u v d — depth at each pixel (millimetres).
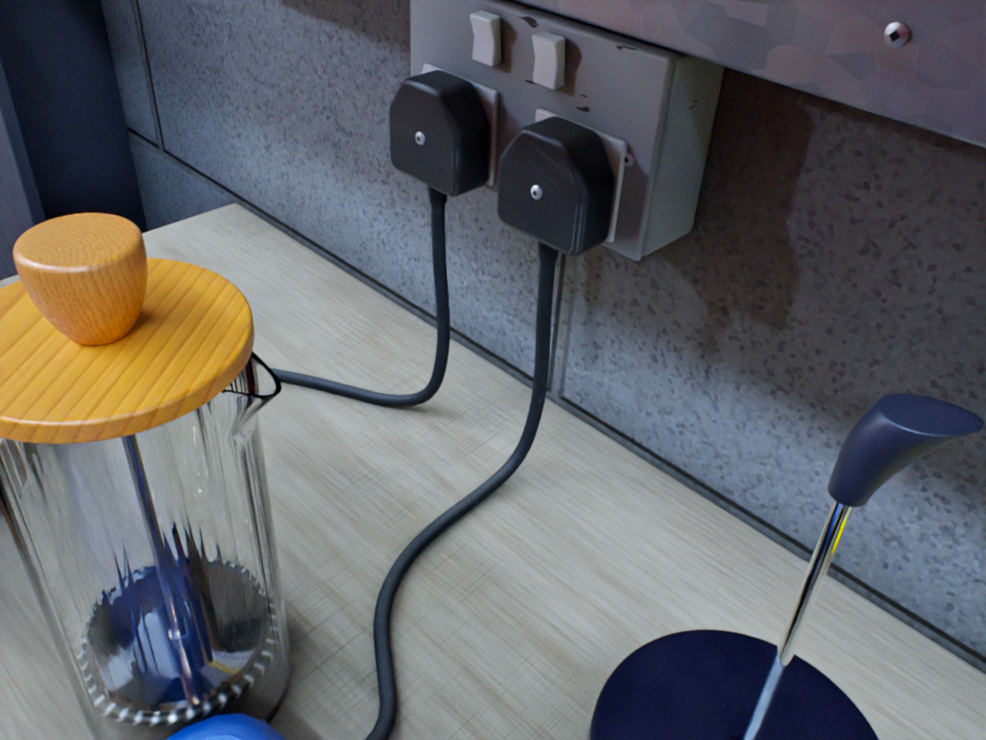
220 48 631
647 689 322
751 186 374
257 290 602
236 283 608
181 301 272
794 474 419
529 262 491
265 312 582
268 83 605
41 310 240
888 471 216
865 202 342
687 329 430
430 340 565
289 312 583
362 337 564
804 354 389
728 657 335
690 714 315
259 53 598
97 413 229
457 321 561
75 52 739
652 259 428
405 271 579
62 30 724
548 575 418
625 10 336
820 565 242
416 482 463
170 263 289
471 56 400
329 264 634
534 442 492
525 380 536
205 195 742
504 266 507
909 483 377
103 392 236
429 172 413
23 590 397
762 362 406
